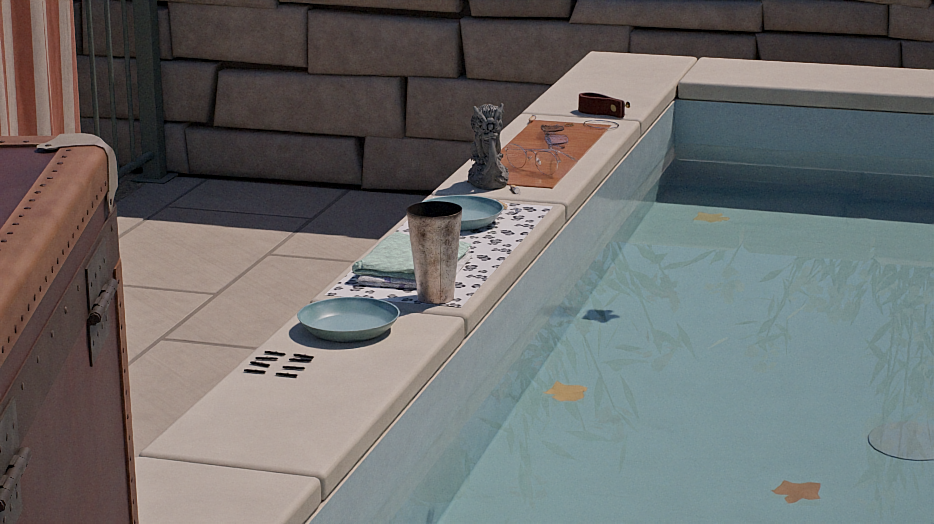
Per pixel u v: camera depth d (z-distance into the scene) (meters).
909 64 5.008
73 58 5.105
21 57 4.866
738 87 4.405
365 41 5.410
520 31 5.273
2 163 1.644
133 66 5.633
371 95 5.451
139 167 5.727
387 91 5.435
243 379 2.824
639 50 5.197
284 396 2.764
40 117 4.928
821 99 4.359
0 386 1.321
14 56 4.851
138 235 5.185
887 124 4.334
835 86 4.378
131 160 5.531
